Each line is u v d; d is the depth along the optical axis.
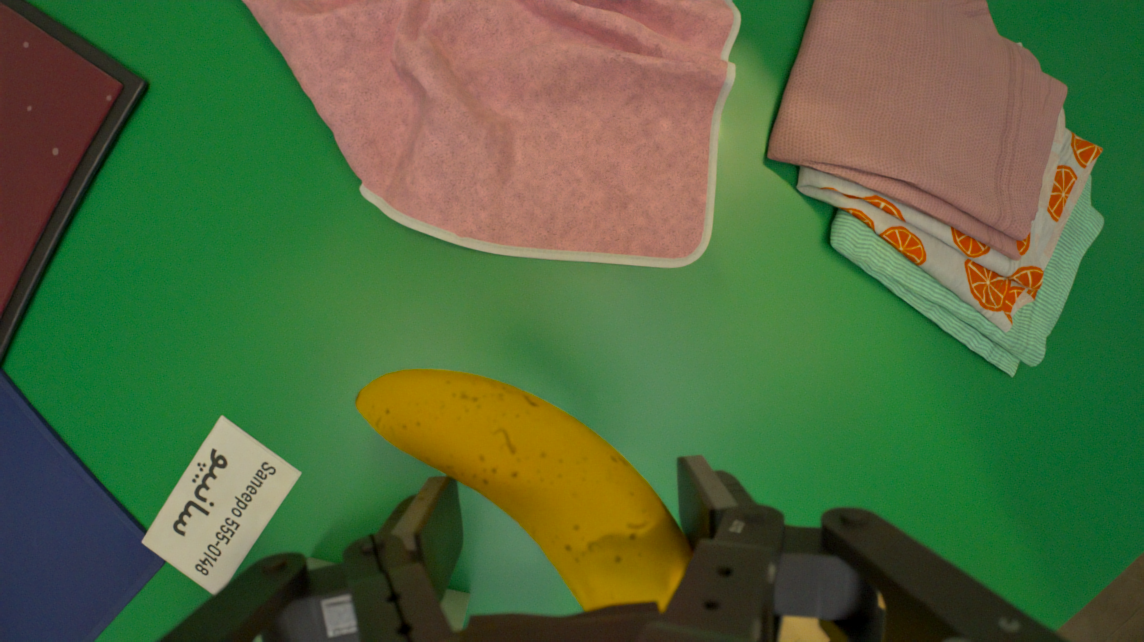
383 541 0.106
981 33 0.268
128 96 0.244
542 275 0.278
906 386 0.301
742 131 0.281
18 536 0.261
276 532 0.278
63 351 0.259
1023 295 0.287
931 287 0.280
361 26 0.232
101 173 0.254
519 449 0.134
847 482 0.303
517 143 0.269
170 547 0.269
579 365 0.284
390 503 0.282
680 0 0.253
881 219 0.270
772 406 0.295
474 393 0.142
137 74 0.251
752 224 0.285
